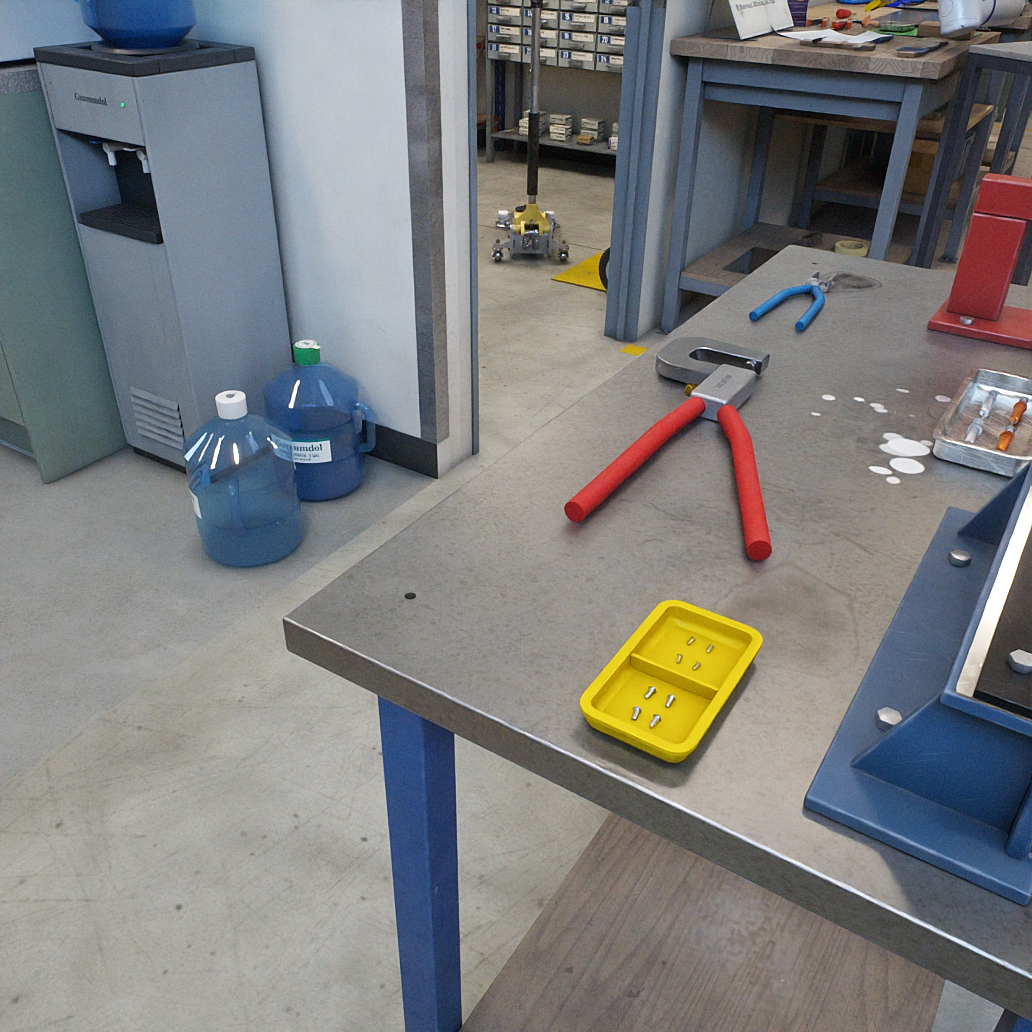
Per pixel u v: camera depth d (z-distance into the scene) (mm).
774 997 1070
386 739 787
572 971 1090
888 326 1200
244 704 1748
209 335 2225
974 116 3466
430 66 1934
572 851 1491
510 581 739
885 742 551
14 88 2029
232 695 1767
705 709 619
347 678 686
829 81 2665
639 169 2925
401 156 2049
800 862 528
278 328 2406
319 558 2135
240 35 2137
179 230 2068
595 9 4635
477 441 2534
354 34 1975
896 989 1081
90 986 1297
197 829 1514
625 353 3132
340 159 2142
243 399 1986
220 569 2094
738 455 875
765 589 736
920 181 4021
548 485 861
